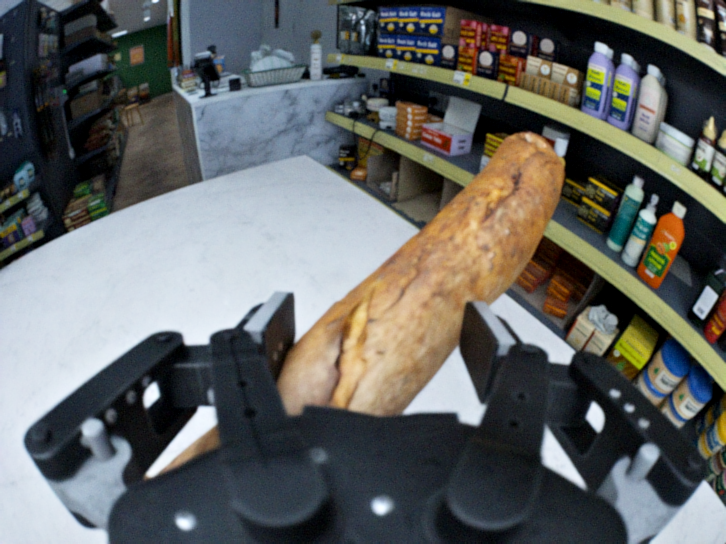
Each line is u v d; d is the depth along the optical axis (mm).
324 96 1545
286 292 124
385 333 115
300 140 1623
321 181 955
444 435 55
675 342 601
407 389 115
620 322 910
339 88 1559
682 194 653
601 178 757
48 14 973
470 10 1050
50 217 1576
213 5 2315
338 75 1615
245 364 65
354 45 1256
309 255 682
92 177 2509
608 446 55
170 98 7579
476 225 146
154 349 75
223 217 796
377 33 1219
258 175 992
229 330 86
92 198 1930
